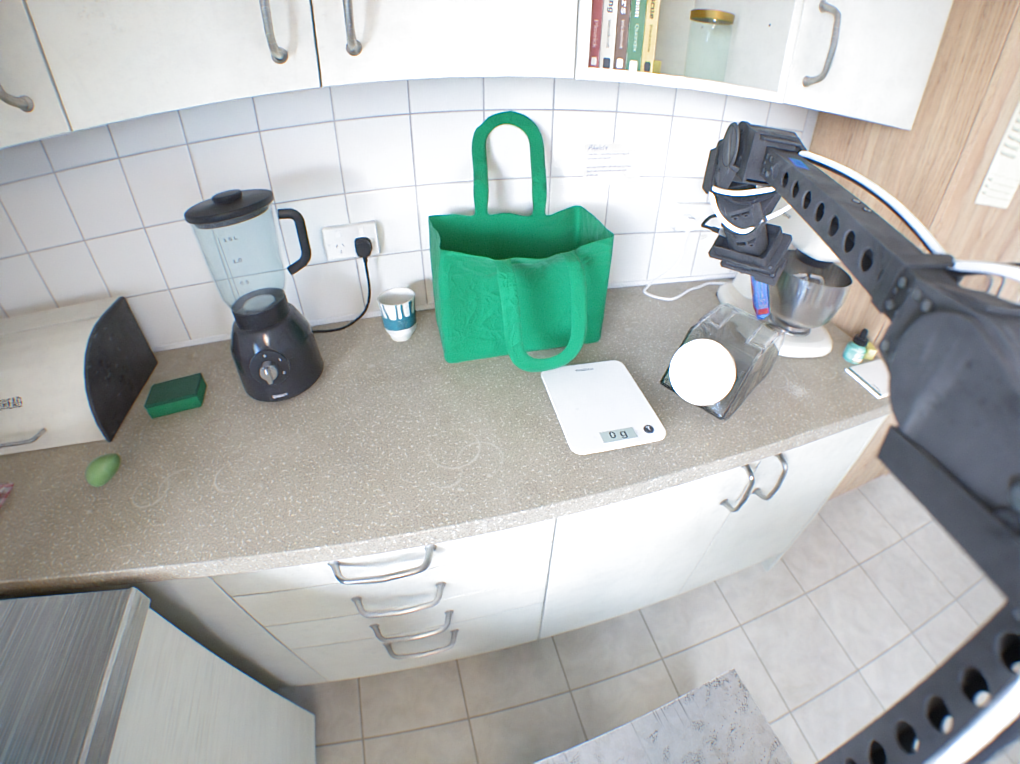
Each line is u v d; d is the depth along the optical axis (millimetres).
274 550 527
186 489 593
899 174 809
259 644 758
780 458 803
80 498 553
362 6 428
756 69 649
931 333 157
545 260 770
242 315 676
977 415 129
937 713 155
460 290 787
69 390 608
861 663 1085
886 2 551
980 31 562
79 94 377
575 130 886
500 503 612
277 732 720
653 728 429
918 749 137
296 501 595
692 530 914
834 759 186
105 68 373
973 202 737
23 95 351
